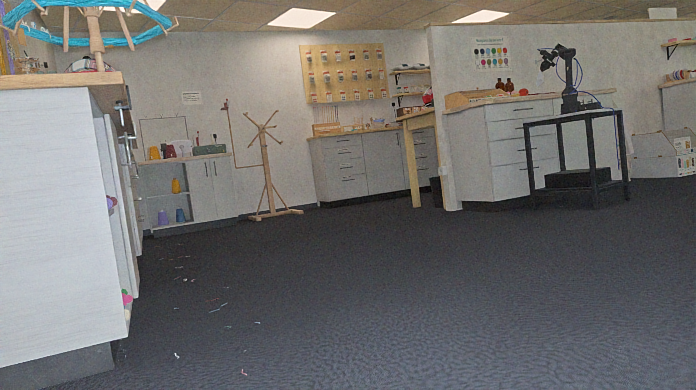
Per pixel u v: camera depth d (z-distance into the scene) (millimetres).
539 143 3730
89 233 1377
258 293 2092
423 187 6285
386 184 5995
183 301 2127
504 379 1053
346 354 1299
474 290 1729
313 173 6095
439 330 1386
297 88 6048
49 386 1360
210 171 5134
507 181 3613
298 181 6063
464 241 2663
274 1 4918
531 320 1375
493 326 1365
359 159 5849
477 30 4132
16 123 1309
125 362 1465
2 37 2865
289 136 6013
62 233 1351
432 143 6250
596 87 4677
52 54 4918
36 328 1331
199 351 1472
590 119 3094
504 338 1272
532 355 1153
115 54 5254
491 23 4174
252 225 4999
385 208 4976
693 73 4791
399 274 2104
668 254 1888
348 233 3535
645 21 4915
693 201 3025
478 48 4133
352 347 1342
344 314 1645
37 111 1327
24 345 1321
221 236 4382
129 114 1952
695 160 4506
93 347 1402
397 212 4475
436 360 1190
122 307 1411
